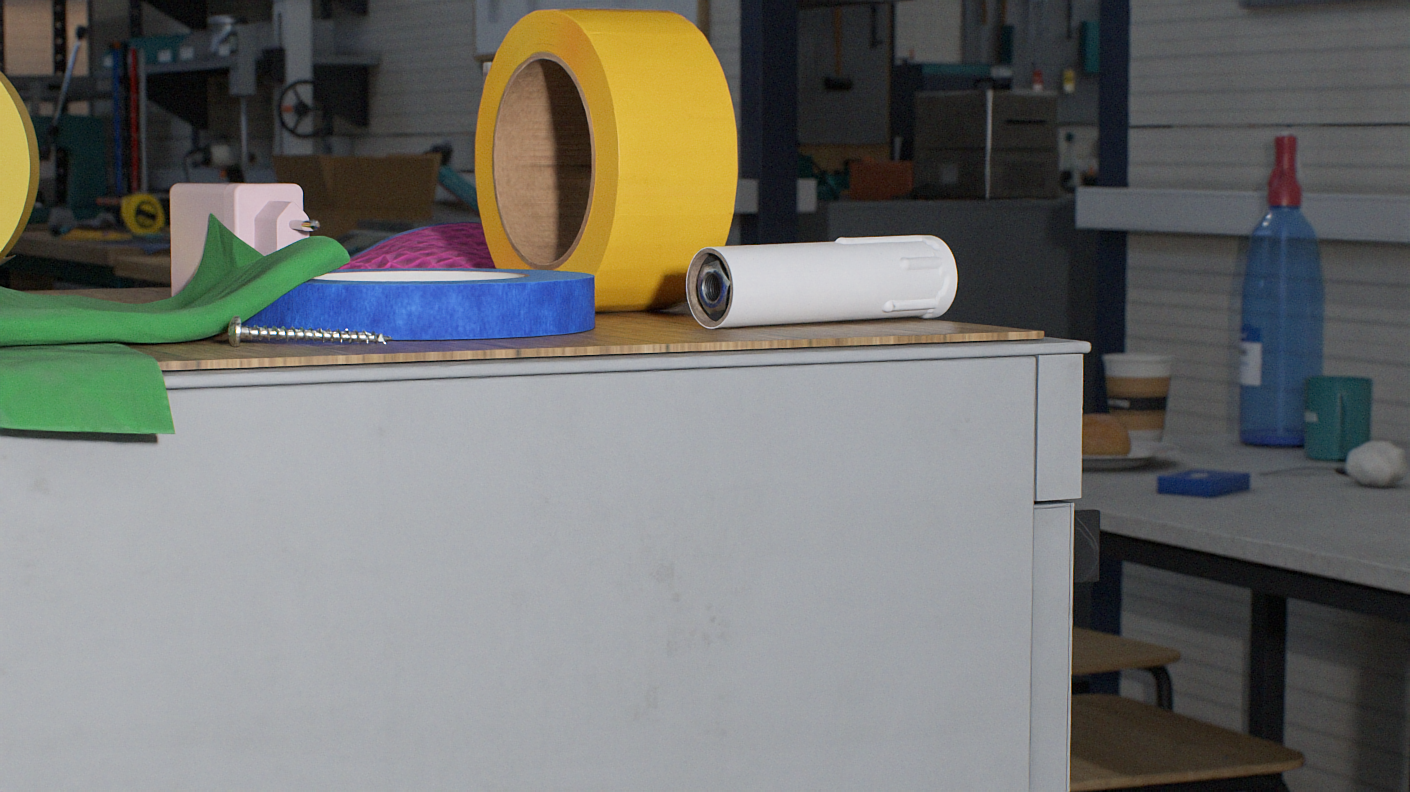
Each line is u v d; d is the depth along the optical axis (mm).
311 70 6586
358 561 869
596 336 957
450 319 938
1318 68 3771
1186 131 4037
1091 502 3051
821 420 933
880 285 1016
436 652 883
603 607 906
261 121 7730
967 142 5560
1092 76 13194
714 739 927
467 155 6391
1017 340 981
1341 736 3790
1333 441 3429
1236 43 3927
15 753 830
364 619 872
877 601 948
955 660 963
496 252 1114
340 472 864
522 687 896
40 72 11158
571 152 1126
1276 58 3849
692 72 1051
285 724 864
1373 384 3702
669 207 1042
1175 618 4113
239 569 854
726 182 1051
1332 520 2898
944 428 953
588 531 901
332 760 871
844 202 5303
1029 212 5476
